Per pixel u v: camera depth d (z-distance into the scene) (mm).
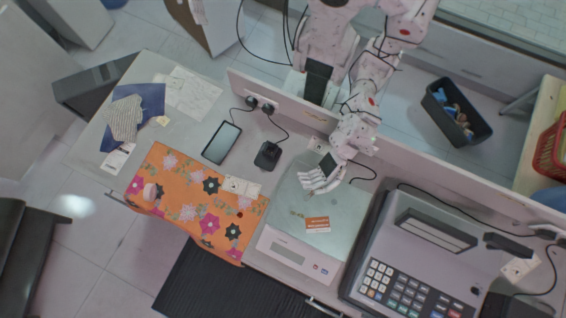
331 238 1053
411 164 1159
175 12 2343
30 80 1822
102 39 2498
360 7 814
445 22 1980
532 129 1785
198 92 1328
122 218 2082
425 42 2166
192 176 1219
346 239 1052
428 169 1132
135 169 1229
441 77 2171
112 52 2462
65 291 1950
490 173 2173
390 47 978
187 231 1169
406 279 965
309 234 1056
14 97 1778
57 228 2063
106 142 1259
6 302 1601
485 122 2070
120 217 2084
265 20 2552
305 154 1247
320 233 1057
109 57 2449
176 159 1240
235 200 1192
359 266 1012
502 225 1165
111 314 1912
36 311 1917
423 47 2213
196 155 1246
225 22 2190
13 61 1688
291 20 2552
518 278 1110
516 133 2261
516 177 1715
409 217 888
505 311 966
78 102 1874
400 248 983
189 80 1345
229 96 1323
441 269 965
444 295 953
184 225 1163
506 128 2272
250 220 1170
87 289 1954
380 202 1091
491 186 1036
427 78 2394
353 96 926
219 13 2081
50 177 2165
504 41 1913
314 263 1065
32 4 2120
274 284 1954
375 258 984
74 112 1941
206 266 1985
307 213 1077
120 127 1244
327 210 1080
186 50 2467
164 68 1363
